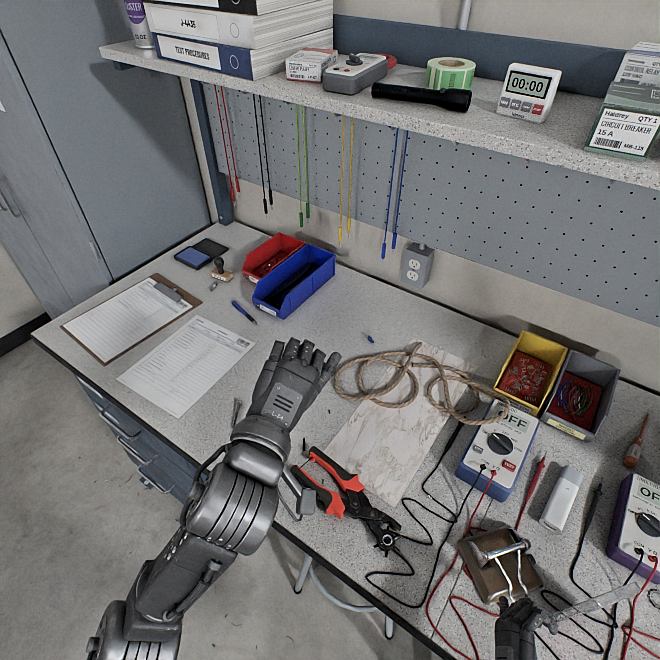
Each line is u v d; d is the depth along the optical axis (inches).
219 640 55.73
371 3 35.64
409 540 30.85
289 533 31.29
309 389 18.86
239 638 55.88
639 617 27.50
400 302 49.37
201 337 45.37
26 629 56.60
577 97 29.12
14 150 49.08
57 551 63.44
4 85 41.32
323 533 31.20
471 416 38.33
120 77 47.33
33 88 41.18
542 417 37.26
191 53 34.14
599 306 39.46
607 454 35.66
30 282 81.21
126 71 47.59
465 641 26.61
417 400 39.51
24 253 71.87
